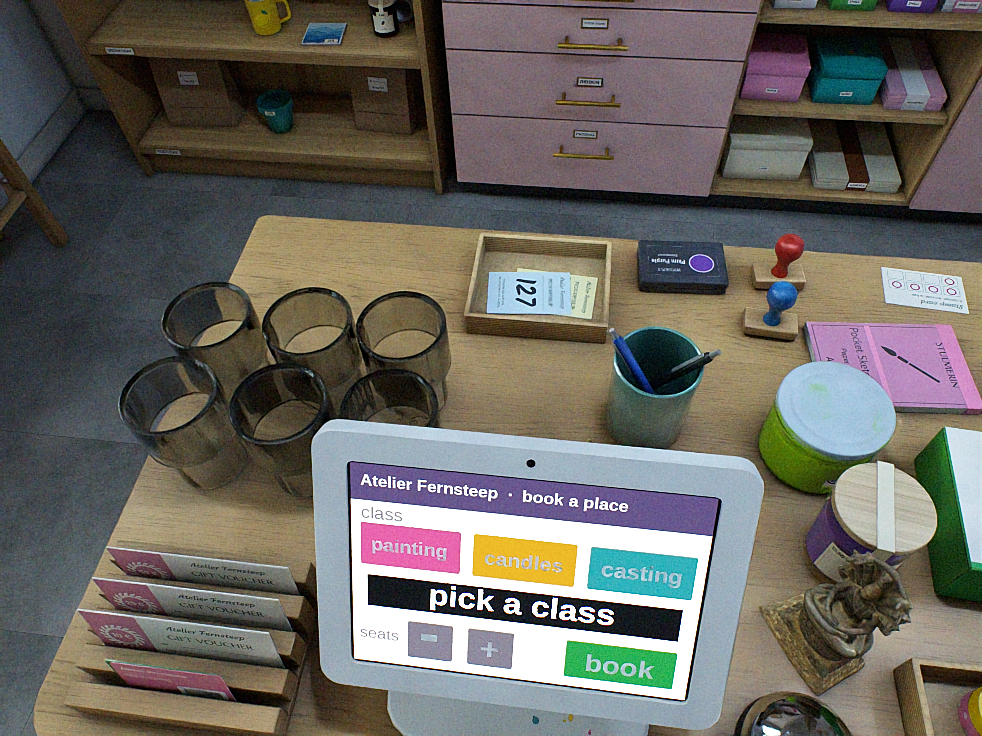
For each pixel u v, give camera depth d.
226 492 0.674
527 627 0.464
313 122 2.341
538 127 1.995
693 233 2.162
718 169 2.166
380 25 1.962
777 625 0.579
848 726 0.544
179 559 0.561
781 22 1.713
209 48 1.988
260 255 0.857
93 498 1.699
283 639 0.552
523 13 1.742
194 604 0.558
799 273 0.792
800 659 0.563
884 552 0.529
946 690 0.552
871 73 1.828
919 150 2.005
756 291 0.801
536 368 0.748
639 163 2.049
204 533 0.650
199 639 0.542
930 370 0.720
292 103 2.265
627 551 0.436
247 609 0.552
